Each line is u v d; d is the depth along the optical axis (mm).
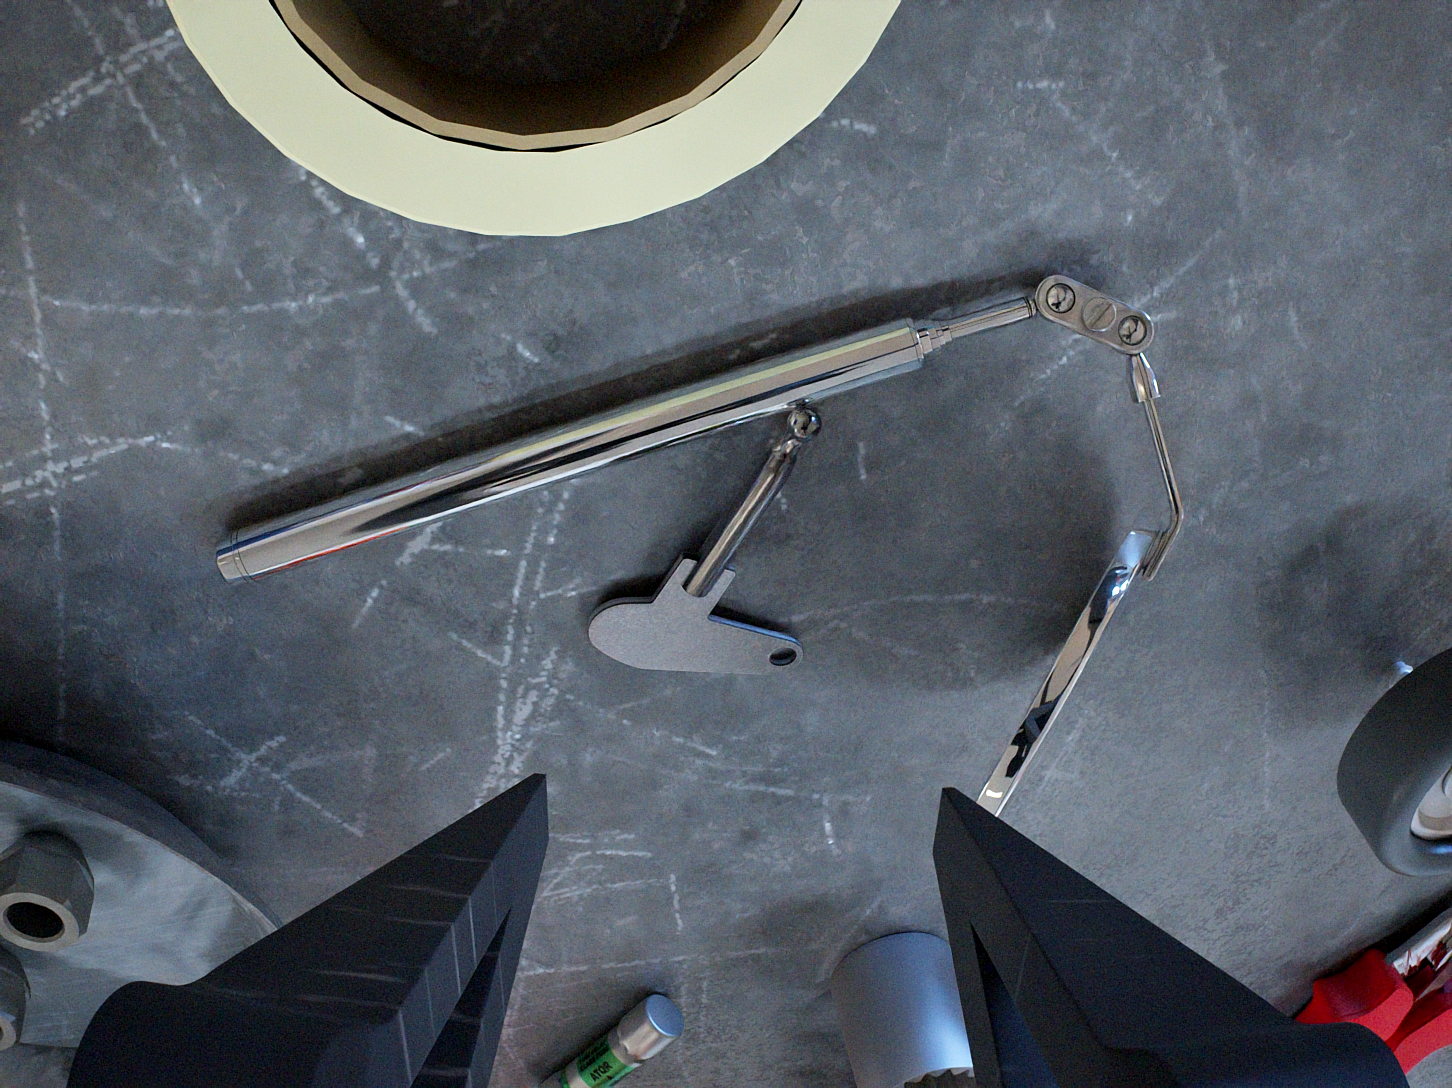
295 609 237
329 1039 90
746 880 302
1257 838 332
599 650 255
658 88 177
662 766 276
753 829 292
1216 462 255
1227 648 286
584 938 305
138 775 254
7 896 227
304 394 213
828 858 303
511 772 270
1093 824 314
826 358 217
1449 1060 454
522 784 154
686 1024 333
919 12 194
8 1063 279
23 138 179
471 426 222
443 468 219
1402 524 275
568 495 233
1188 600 275
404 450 223
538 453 217
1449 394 256
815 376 217
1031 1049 131
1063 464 248
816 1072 359
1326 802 329
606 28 188
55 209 187
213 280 199
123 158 185
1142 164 215
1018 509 253
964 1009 144
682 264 212
